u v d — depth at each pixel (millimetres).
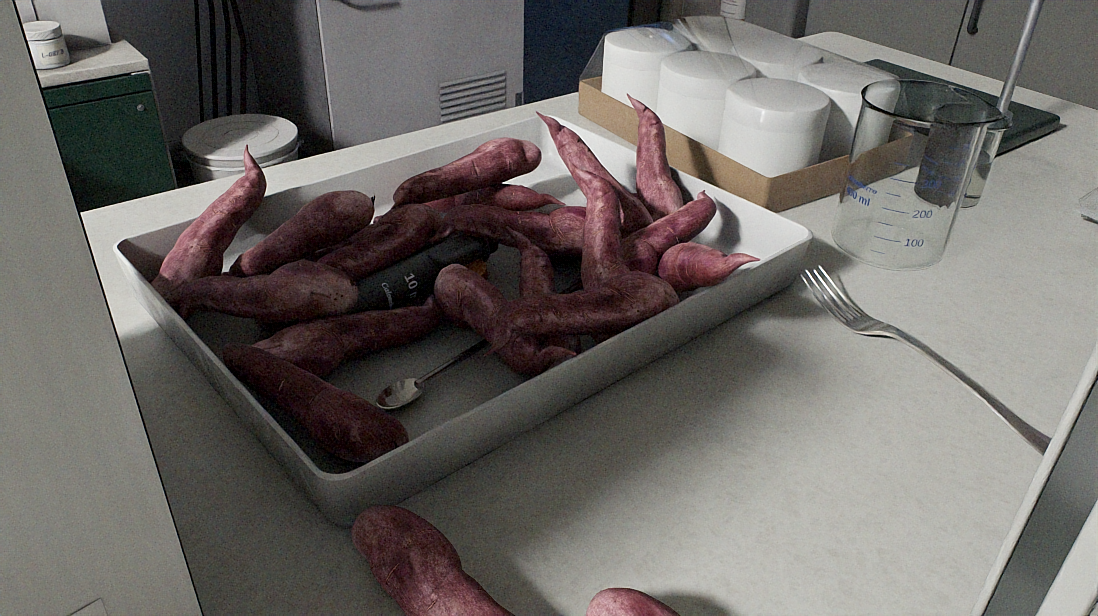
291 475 415
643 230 565
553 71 3699
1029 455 454
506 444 450
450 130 797
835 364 515
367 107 2538
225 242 547
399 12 2461
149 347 511
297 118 2701
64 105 1774
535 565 385
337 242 534
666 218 574
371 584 375
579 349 483
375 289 519
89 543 271
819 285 589
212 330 522
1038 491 297
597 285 509
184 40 2790
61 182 221
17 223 217
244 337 517
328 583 374
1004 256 629
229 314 500
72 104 1778
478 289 493
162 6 2705
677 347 520
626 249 547
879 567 390
